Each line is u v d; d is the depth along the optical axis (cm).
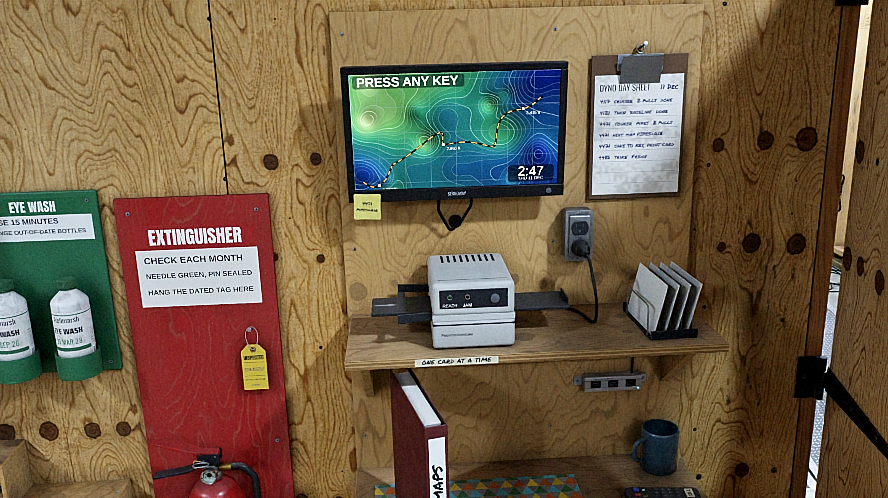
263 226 156.9
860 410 155.5
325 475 174.0
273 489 172.8
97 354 156.7
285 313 163.3
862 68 583.9
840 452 166.3
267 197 155.3
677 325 146.5
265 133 153.2
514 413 171.6
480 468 171.6
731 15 153.0
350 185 149.2
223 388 165.6
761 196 163.3
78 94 149.0
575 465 171.8
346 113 144.1
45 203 153.0
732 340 171.7
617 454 175.8
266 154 154.3
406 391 143.9
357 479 168.5
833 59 156.6
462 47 150.1
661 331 145.3
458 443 172.7
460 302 140.9
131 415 167.2
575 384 170.4
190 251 157.2
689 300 148.0
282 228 158.5
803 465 181.5
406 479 147.4
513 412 171.5
